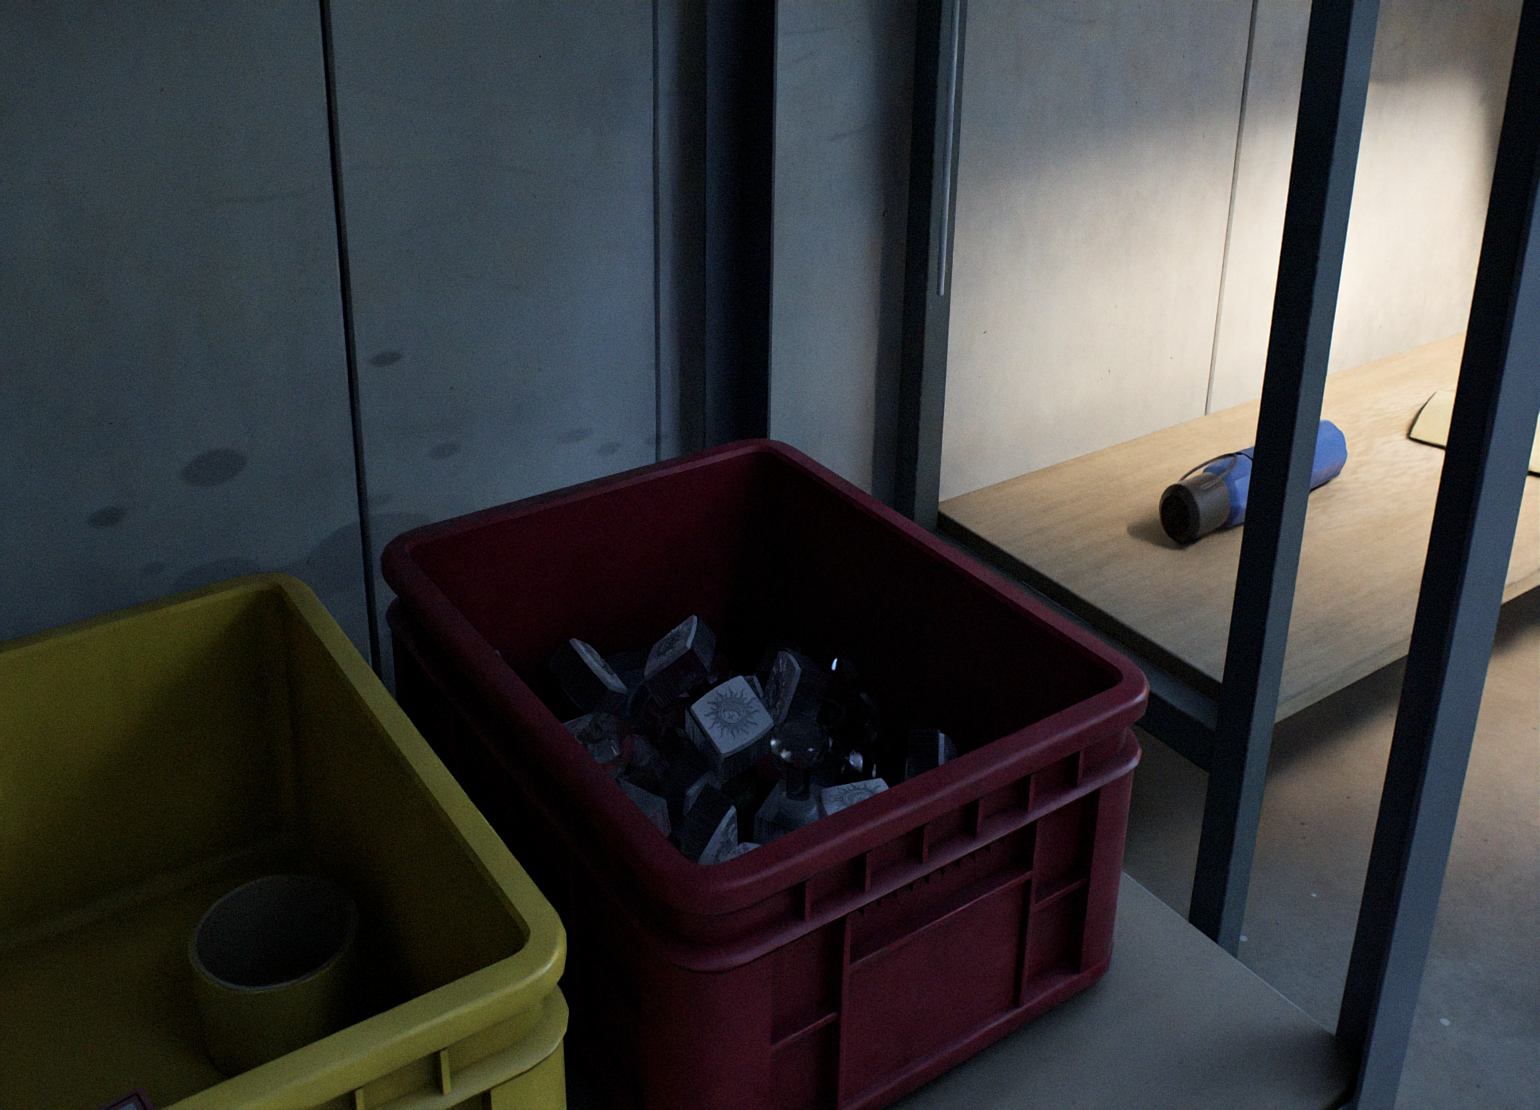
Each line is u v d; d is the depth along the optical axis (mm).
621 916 699
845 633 977
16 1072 728
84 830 816
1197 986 829
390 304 1026
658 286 1150
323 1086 528
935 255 1245
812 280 1235
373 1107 556
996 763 701
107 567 964
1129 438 1537
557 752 701
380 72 974
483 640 787
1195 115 1451
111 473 948
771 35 1074
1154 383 1534
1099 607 1191
